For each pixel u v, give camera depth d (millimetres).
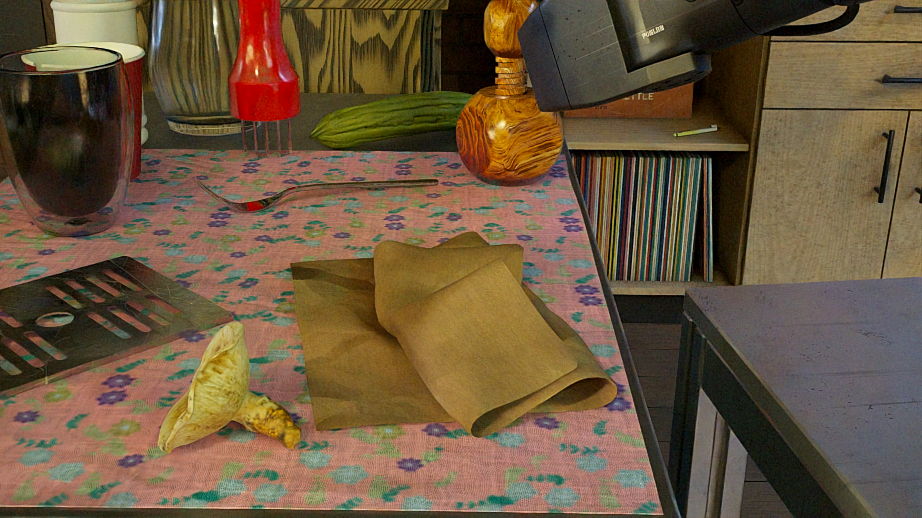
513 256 654
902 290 720
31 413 522
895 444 543
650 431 514
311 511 453
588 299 652
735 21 658
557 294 658
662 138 2550
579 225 769
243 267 692
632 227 2626
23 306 623
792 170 2504
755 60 2476
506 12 800
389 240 678
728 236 2704
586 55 719
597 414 527
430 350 533
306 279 658
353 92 1223
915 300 705
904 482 512
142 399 535
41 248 718
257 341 595
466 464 485
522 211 794
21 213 780
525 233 753
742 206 2573
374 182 826
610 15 700
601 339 602
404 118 946
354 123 929
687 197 2597
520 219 778
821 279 2605
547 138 832
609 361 578
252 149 937
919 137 2474
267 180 855
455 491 465
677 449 751
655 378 2464
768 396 595
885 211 2540
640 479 475
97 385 548
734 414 650
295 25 1196
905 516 487
